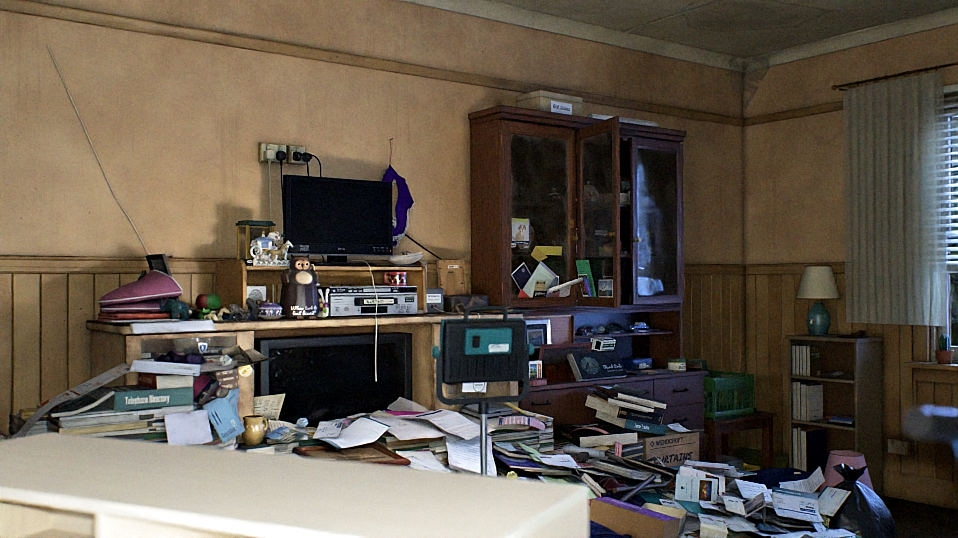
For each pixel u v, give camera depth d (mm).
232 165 4006
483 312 4280
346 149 4344
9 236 3477
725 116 6000
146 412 3064
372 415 3848
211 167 3949
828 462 4425
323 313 3740
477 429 3753
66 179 3600
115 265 3689
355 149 4373
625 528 3393
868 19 5178
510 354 2653
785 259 5880
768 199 5985
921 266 4998
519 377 2673
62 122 3594
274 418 3670
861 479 4324
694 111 5815
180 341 3826
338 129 4320
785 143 5882
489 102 4861
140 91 3774
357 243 4060
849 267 5383
